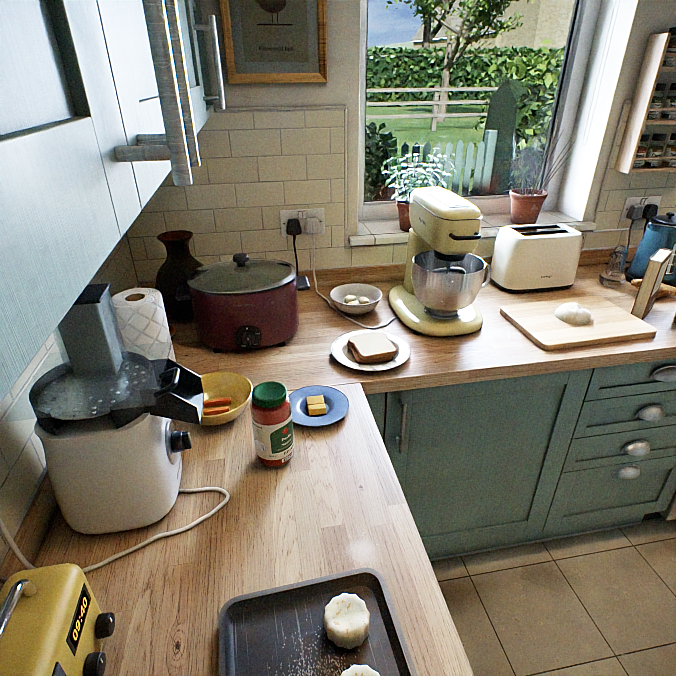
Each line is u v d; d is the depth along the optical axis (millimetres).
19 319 161
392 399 1225
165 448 758
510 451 1419
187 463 898
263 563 713
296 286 1269
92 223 243
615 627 1505
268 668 585
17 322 160
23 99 197
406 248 1643
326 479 860
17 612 495
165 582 687
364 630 598
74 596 526
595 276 1705
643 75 1479
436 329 1298
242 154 1398
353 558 719
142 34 460
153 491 736
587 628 1503
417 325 1318
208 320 1205
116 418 667
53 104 227
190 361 1218
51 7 232
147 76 464
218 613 647
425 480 1413
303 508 803
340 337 1287
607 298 1539
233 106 1340
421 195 1331
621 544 1770
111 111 297
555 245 1508
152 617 643
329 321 1410
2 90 180
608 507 1658
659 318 1411
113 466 692
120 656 600
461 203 1228
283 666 587
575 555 1731
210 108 1195
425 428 1308
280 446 855
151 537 748
